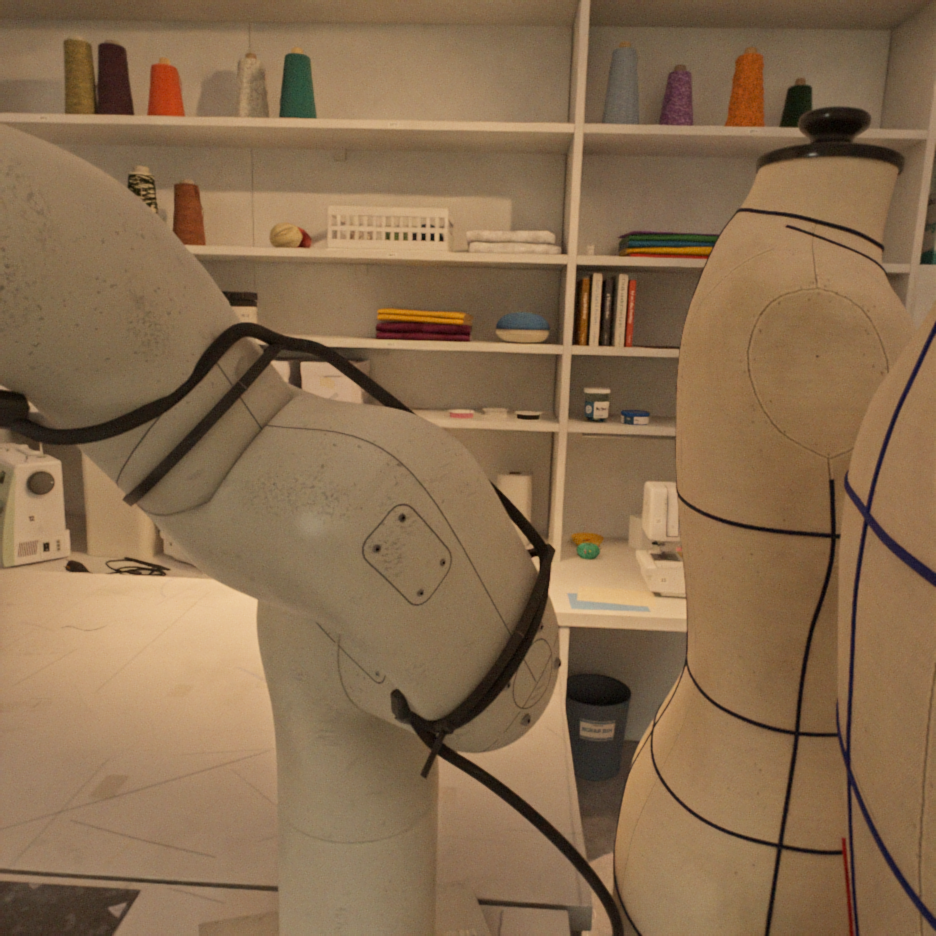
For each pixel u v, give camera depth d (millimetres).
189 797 734
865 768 299
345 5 2232
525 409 2551
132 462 306
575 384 2528
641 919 689
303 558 288
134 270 267
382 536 287
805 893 616
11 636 1077
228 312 316
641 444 2552
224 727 858
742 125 2127
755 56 2105
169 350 286
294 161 2448
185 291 290
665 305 2468
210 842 672
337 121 2146
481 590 331
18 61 2437
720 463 609
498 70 2368
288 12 2297
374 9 2255
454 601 318
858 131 669
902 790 260
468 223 2454
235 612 1186
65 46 2180
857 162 634
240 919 569
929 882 247
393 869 432
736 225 678
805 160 646
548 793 756
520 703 371
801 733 634
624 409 2534
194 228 2341
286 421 317
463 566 318
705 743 684
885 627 273
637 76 2147
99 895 606
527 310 2493
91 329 262
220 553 321
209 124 2165
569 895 623
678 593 2053
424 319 2271
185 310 289
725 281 609
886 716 272
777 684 633
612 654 2711
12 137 235
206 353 296
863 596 307
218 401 306
